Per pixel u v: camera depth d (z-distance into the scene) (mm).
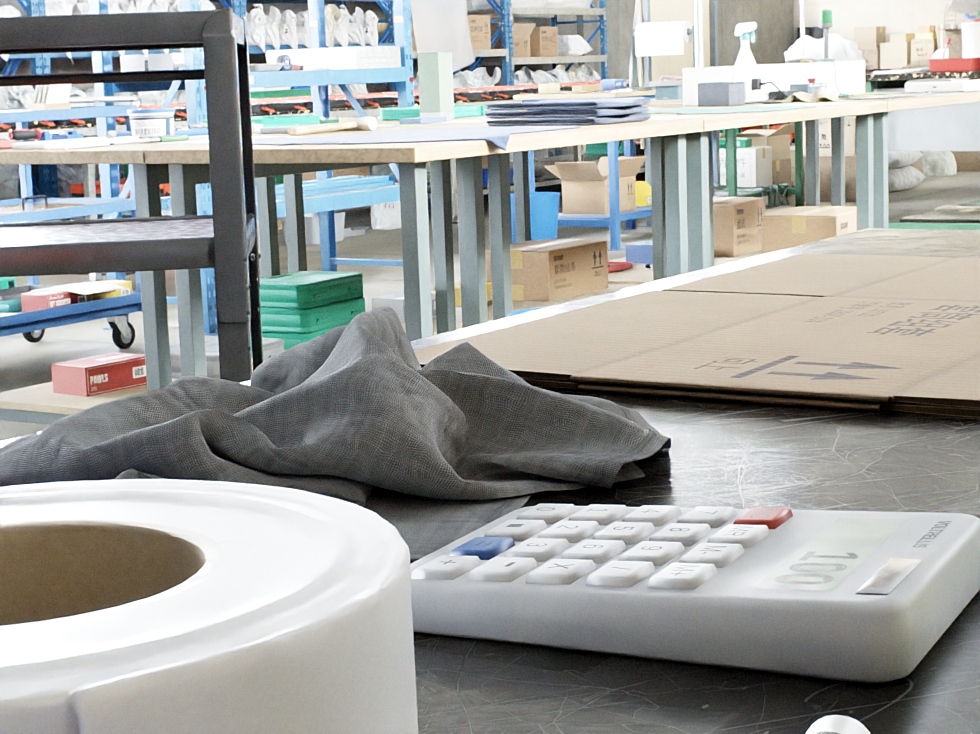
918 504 623
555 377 871
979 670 454
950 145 8700
